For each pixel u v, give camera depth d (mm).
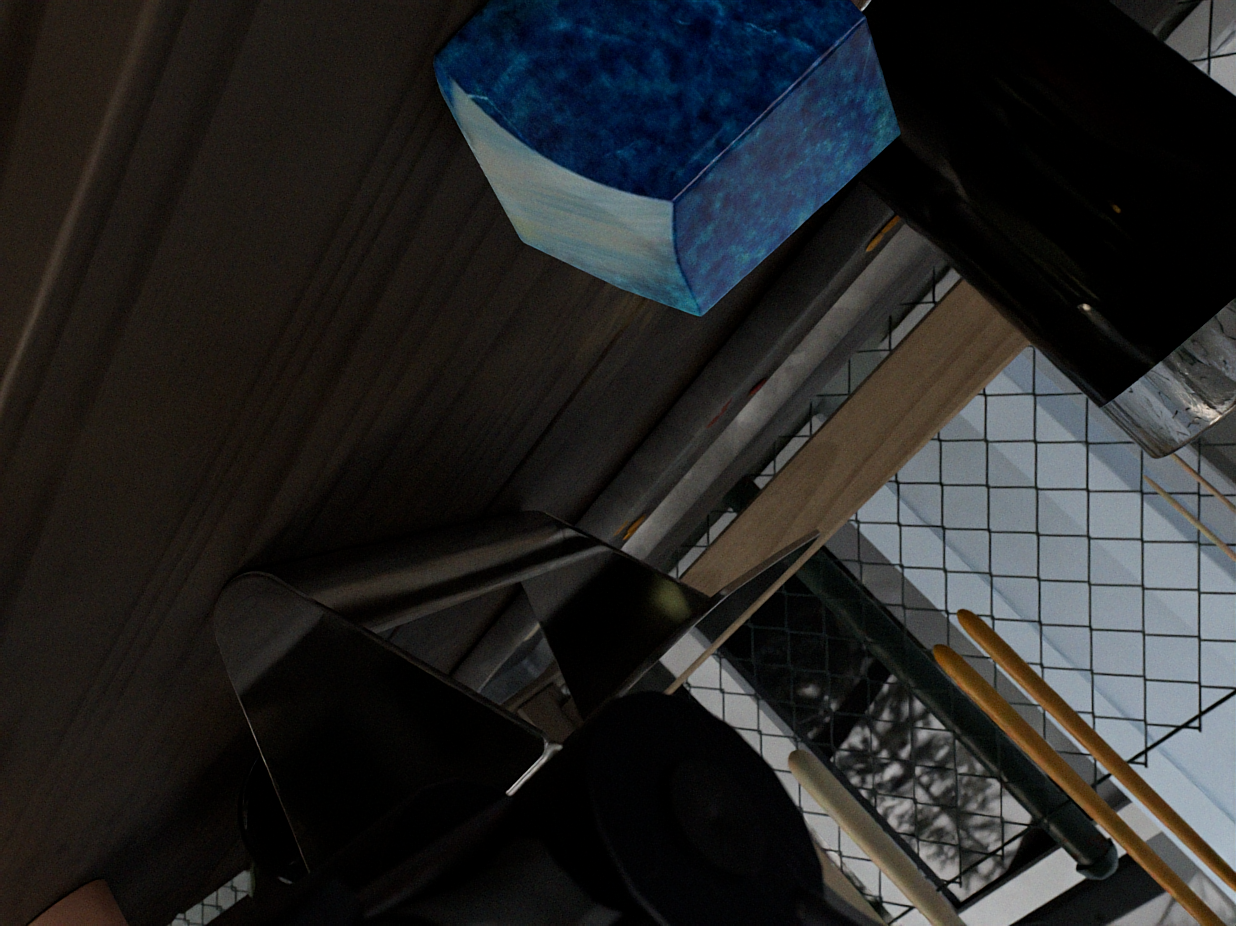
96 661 255
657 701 54
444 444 310
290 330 205
